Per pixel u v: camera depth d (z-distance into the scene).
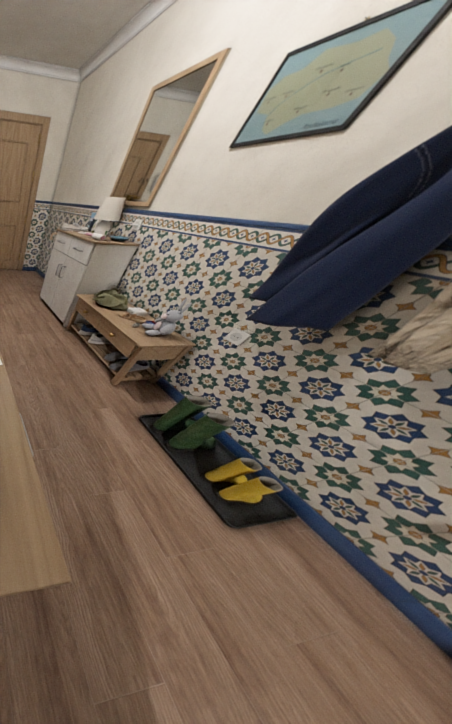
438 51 0.673
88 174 2.403
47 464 1.096
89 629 0.680
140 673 0.622
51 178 3.081
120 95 1.915
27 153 2.858
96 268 1.872
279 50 0.993
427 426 0.710
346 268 0.753
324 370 0.905
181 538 0.887
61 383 1.592
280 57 0.991
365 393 0.816
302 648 0.679
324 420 0.910
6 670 0.611
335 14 0.847
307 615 0.737
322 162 0.890
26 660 0.626
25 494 0.331
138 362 1.682
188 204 1.400
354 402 0.839
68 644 0.654
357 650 0.684
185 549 0.859
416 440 0.728
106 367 1.789
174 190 1.485
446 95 0.664
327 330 0.894
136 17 1.650
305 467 0.966
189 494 1.028
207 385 1.333
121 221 1.960
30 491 0.335
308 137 0.923
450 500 0.681
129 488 1.030
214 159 1.253
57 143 2.824
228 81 1.177
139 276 1.792
